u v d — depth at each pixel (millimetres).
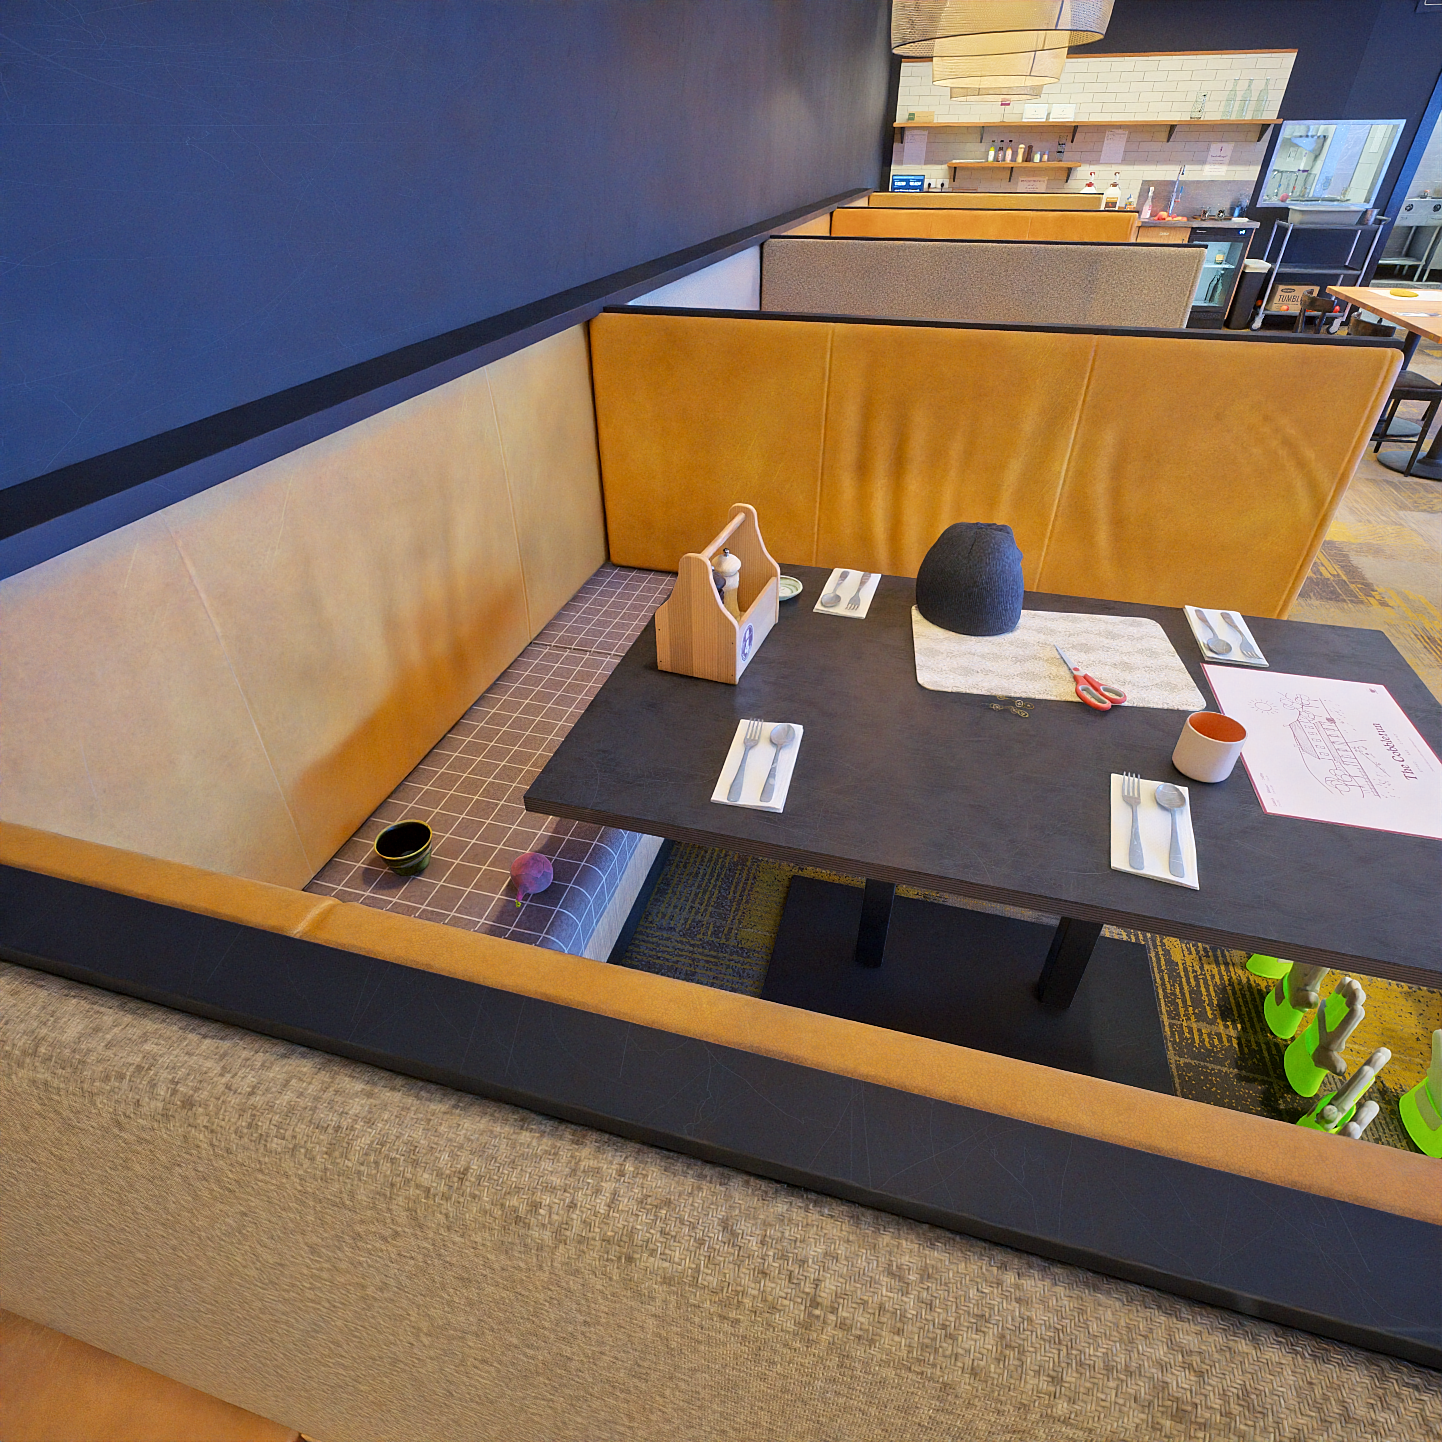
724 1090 371
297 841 1380
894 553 2237
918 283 3611
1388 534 3805
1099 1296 315
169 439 1117
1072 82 7539
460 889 1442
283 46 1239
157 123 1071
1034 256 3446
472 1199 351
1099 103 7570
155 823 1101
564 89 2053
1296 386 1773
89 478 988
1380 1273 310
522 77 1866
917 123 7808
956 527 1532
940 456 2054
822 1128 357
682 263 2694
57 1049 405
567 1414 450
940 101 7874
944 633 1570
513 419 1848
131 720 1043
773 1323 322
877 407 2030
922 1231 336
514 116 1859
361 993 414
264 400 1284
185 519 1083
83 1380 873
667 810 1163
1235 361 1781
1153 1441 291
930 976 1797
